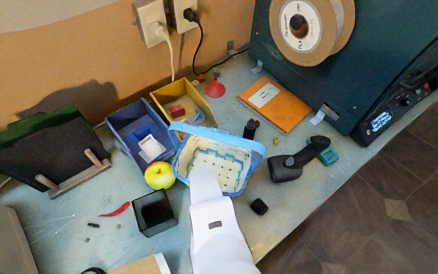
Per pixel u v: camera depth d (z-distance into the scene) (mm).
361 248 1370
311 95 786
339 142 765
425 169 1627
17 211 646
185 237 617
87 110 756
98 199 664
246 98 840
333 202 1504
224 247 340
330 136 776
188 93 838
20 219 636
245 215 647
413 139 1745
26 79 586
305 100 820
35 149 543
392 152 1689
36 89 615
